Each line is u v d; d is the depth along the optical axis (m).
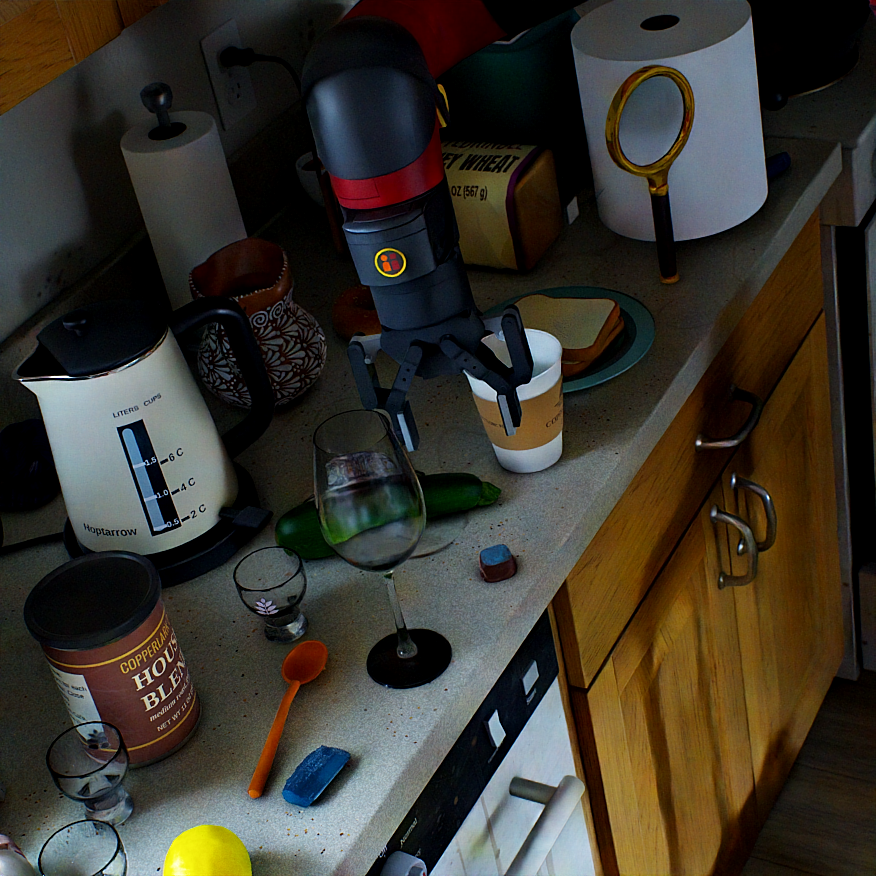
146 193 1.718
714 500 1.812
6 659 1.440
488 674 1.343
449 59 1.318
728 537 1.871
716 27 1.701
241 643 1.400
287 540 1.444
